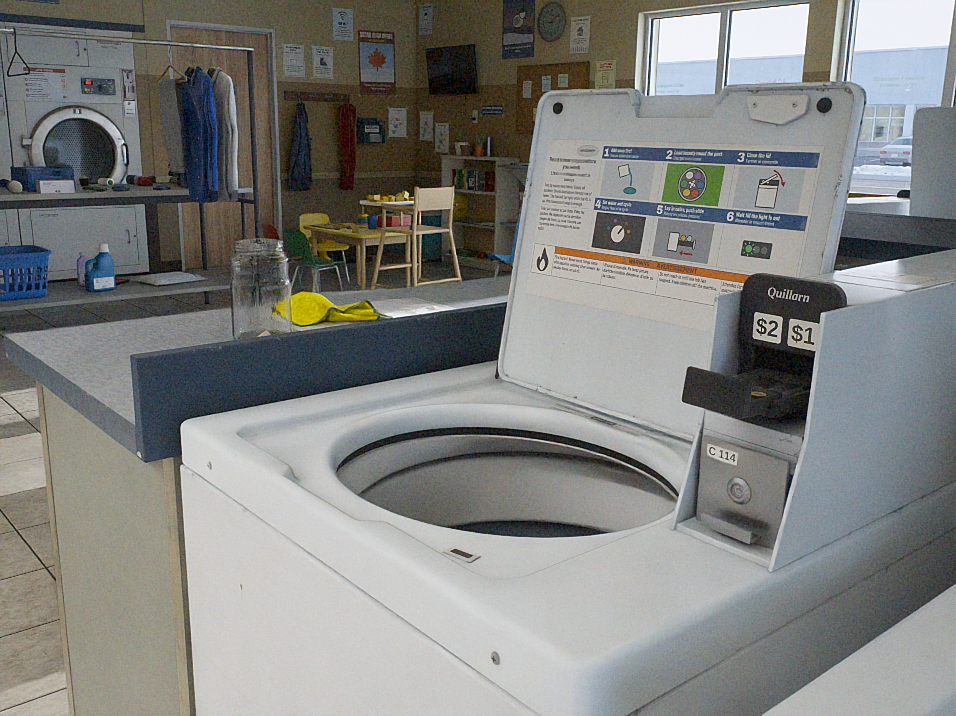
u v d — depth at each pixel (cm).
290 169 840.3
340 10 853.9
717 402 69.8
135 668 132.4
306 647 87.9
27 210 716.6
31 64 699.2
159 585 119.0
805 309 73.4
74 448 141.1
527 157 813.3
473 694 67.4
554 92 120.3
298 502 85.0
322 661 85.7
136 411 105.7
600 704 59.7
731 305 77.5
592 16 733.2
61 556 156.8
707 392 70.5
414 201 612.8
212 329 157.6
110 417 113.6
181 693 117.8
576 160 117.6
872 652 60.6
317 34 843.8
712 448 76.8
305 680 89.1
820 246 92.0
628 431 108.4
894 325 76.4
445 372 128.2
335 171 882.8
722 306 76.7
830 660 80.0
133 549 125.4
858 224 137.6
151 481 115.8
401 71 908.6
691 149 104.2
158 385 105.4
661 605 66.1
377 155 909.3
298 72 838.9
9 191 527.2
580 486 123.7
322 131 865.8
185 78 495.9
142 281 595.6
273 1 811.2
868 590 82.3
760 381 74.6
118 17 733.3
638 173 109.9
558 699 60.0
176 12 760.0
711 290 101.6
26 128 705.3
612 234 112.7
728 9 647.9
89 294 555.1
